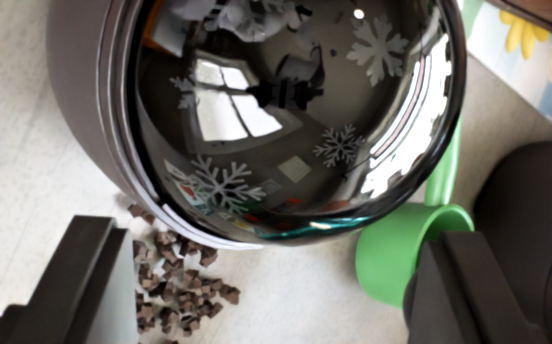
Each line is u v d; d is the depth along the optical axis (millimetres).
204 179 189
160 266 317
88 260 81
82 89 204
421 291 94
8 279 272
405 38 180
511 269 422
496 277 81
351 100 176
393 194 200
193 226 218
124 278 90
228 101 176
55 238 281
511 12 401
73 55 206
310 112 175
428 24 185
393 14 178
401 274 360
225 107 177
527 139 475
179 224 218
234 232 206
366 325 423
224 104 176
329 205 192
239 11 173
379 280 373
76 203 282
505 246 424
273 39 172
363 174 187
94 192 286
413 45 181
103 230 88
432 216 362
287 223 196
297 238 205
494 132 447
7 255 269
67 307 72
